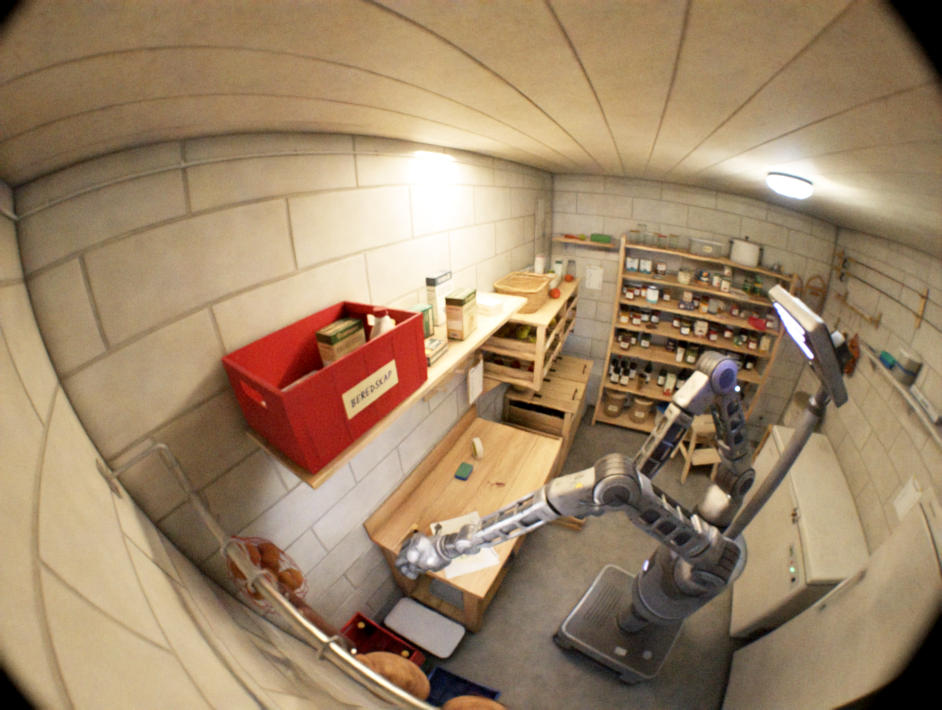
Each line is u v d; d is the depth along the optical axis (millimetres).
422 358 812
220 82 258
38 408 161
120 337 393
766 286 1886
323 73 337
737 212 1821
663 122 549
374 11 200
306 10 170
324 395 552
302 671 469
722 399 709
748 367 2099
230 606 508
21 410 116
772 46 111
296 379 797
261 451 737
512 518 712
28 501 72
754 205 1699
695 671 802
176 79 196
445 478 1516
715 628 1004
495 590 1527
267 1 135
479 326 1183
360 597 1223
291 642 708
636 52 256
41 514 83
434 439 1576
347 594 1132
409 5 197
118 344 392
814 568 563
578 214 2600
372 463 1173
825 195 608
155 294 450
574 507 644
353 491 1097
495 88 480
